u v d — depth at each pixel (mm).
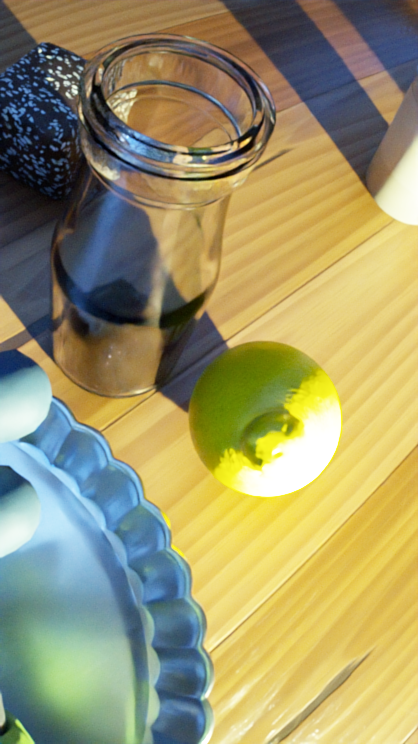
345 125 386
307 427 209
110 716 216
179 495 261
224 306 304
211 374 229
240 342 298
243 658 240
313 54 412
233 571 254
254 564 258
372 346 318
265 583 255
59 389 266
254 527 264
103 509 248
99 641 227
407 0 503
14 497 82
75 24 363
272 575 258
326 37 427
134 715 218
